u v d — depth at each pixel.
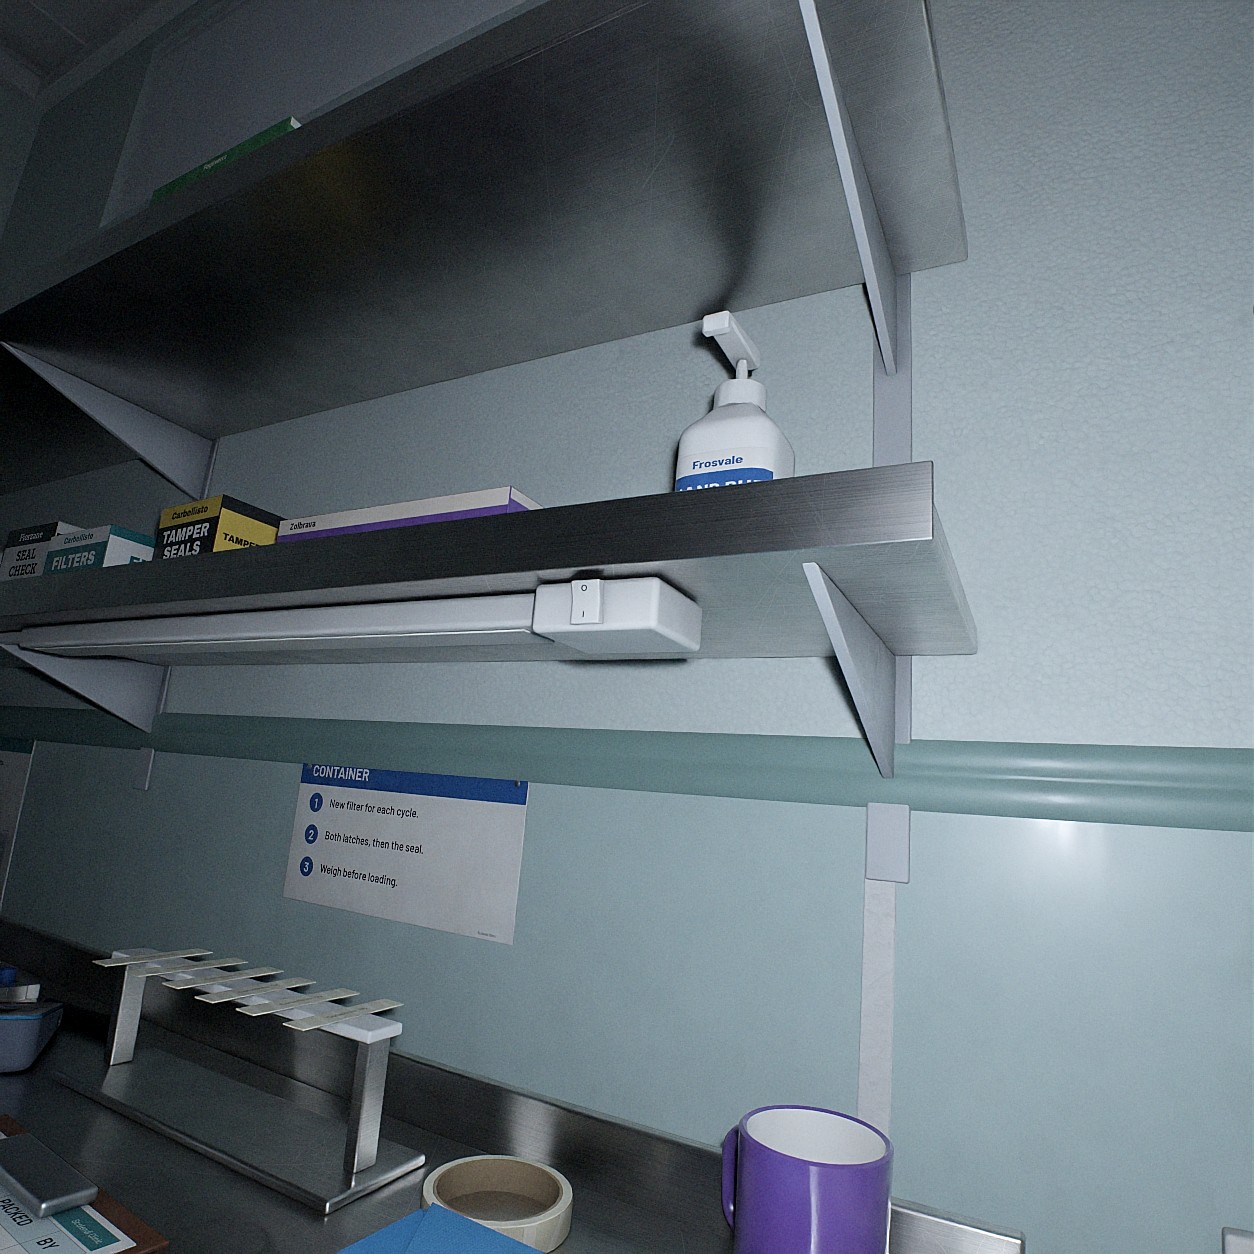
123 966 0.636
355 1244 0.355
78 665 0.911
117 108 1.568
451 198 0.591
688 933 0.602
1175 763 0.472
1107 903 0.479
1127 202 0.567
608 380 0.765
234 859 0.867
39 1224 0.400
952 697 0.550
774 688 0.614
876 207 0.564
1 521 1.366
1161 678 0.492
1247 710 0.466
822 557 0.368
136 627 0.671
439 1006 0.695
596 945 0.636
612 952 0.628
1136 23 0.592
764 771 0.595
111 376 0.909
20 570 0.903
